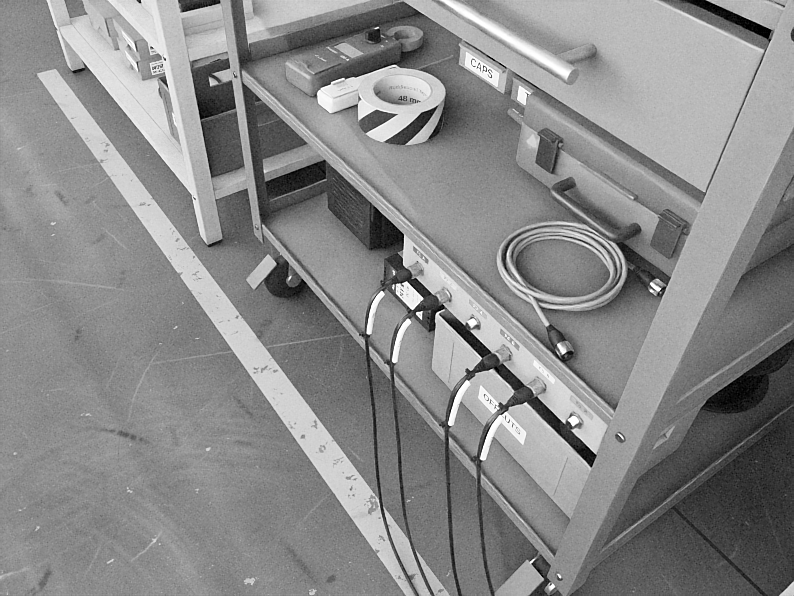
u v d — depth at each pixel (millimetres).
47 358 1281
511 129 996
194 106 1276
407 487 1125
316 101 1031
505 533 1077
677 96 470
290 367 1283
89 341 1311
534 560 957
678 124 478
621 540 883
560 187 839
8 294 1386
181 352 1299
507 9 566
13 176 1640
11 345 1300
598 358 715
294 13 1312
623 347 726
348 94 1007
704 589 1028
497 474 958
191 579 1016
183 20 1220
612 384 693
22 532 1058
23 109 1832
